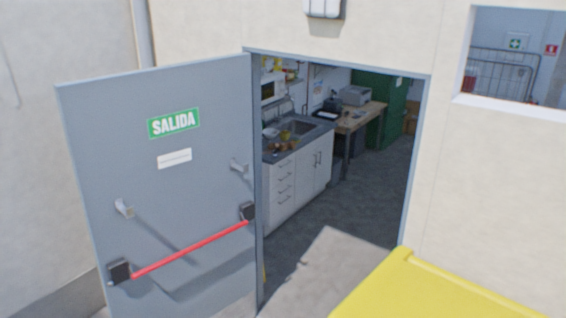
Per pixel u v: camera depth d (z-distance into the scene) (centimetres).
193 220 246.5
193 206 242.8
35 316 284.4
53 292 291.2
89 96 180.6
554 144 161.7
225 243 272.4
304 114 501.8
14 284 267.0
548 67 564.0
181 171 228.3
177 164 224.8
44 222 272.9
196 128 225.3
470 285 180.4
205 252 262.5
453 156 187.6
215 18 241.3
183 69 207.6
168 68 201.8
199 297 273.0
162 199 225.9
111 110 189.5
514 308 169.2
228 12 234.0
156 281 242.9
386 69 191.5
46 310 290.3
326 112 536.9
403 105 637.0
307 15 202.1
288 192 421.7
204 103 223.3
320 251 400.4
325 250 401.8
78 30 257.1
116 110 191.1
